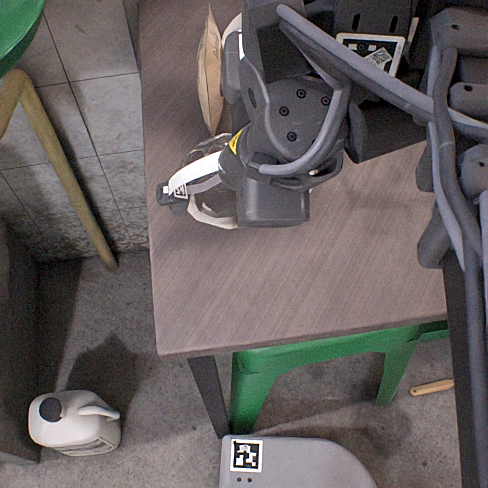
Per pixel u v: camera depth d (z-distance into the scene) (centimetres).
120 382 124.6
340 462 101.4
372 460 116.4
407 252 56.0
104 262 133.2
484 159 16.1
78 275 136.9
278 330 52.3
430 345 128.1
